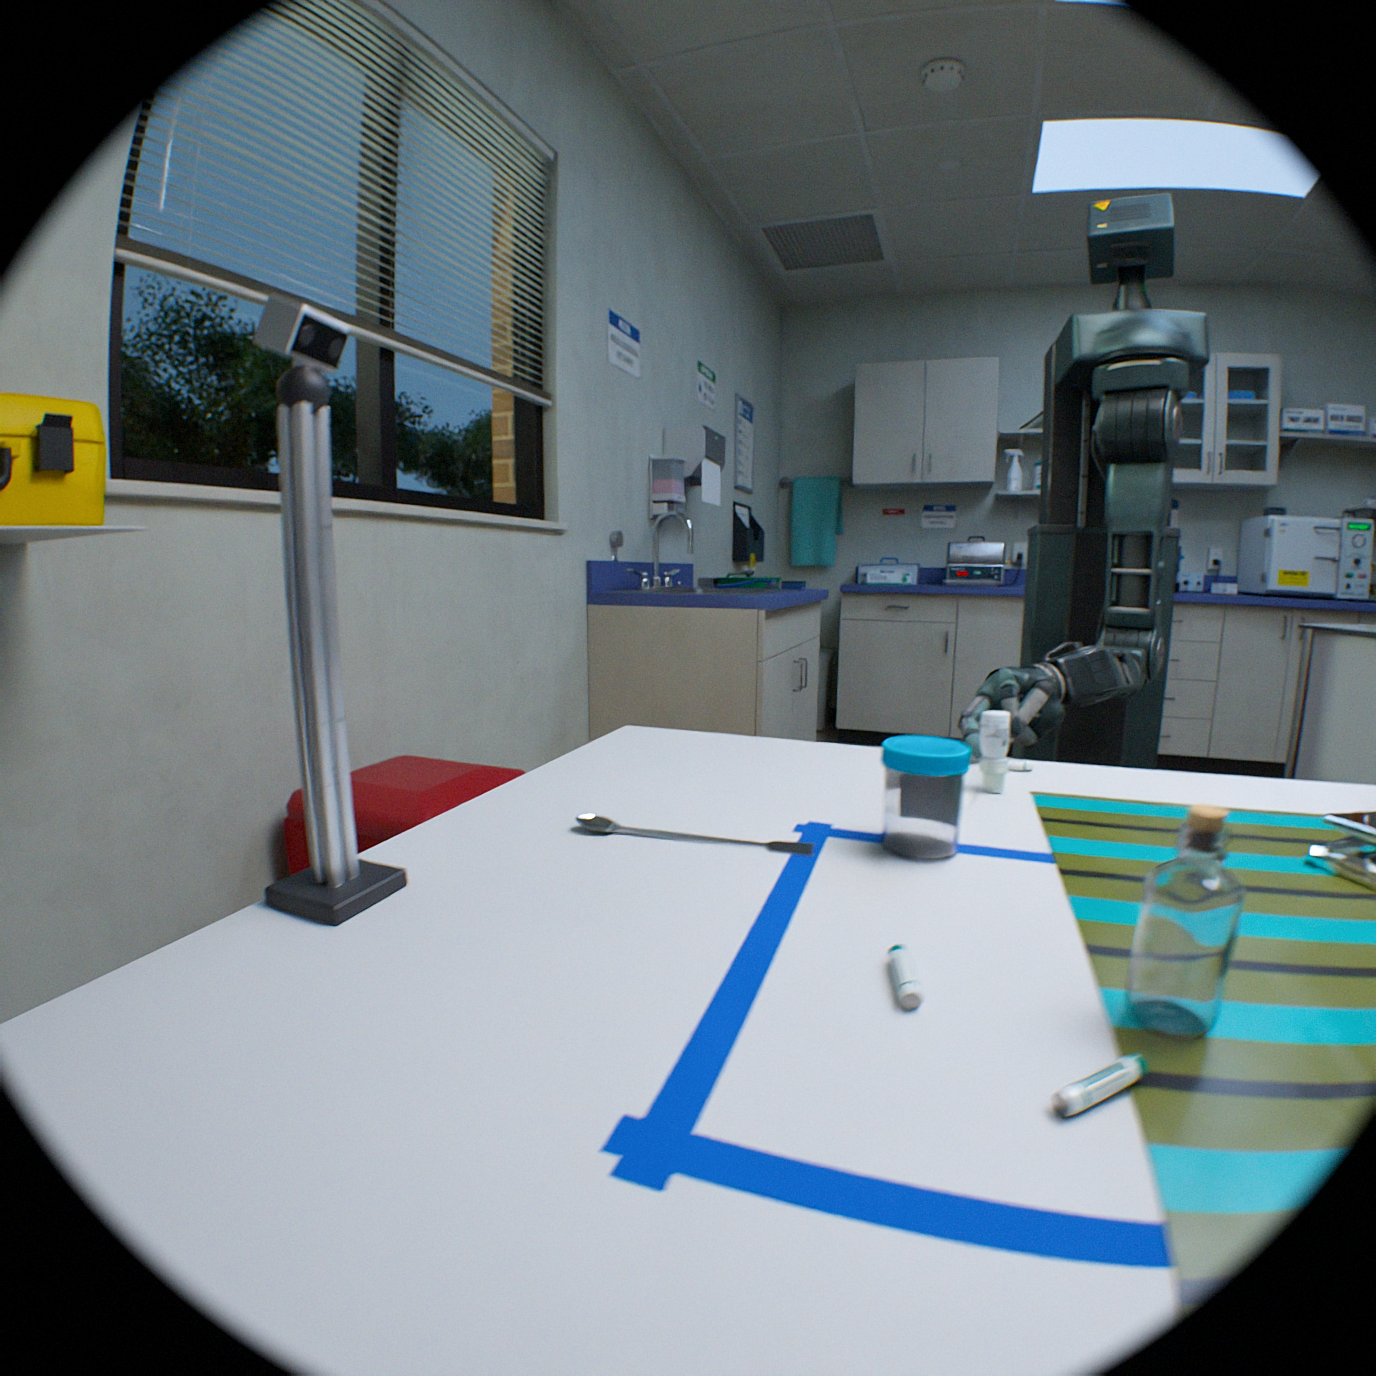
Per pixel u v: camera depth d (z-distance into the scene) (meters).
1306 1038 0.263
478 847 0.494
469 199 1.528
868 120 2.276
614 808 0.577
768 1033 0.295
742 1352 0.158
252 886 1.124
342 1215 0.194
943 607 3.576
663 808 0.578
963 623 3.553
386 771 1.196
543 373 1.924
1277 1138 0.210
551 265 1.867
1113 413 0.942
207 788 1.041
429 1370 0.147
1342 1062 0.242
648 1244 0.192
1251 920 0.372
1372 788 0.605
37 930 0.792
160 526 0.942
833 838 0.516
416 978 0.330
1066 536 1.148
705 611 2.023
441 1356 0.152
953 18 1.711
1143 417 0.915
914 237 3.189
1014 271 3.499
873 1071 0.269
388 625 1.396
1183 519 3.596
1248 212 2.552
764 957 0.355
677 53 1.942
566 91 1.810
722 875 0.452
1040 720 0.779
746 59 1.971
